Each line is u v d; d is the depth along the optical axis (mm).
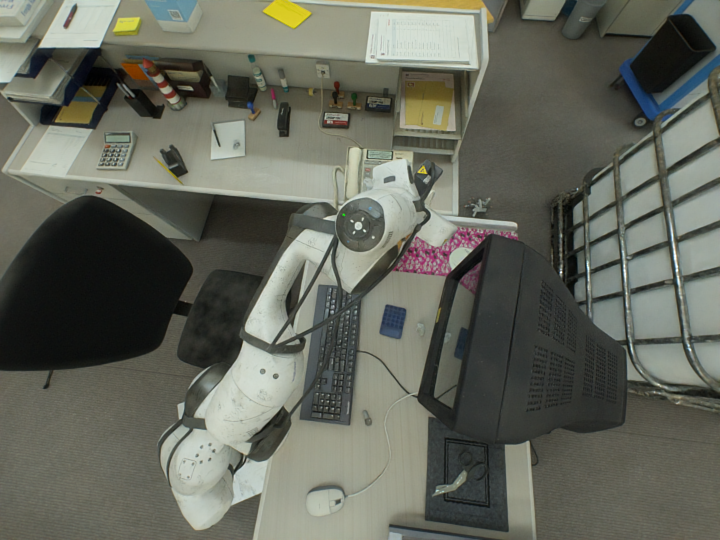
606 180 1495
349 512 817
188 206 1732
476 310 576
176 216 1638
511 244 619
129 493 1423
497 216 1922
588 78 2338
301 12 985
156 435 1507
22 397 1576
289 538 798
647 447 1467
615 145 2109
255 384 413
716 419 1506
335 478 844
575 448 1469
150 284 994
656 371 1075
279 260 453
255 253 1849
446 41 907
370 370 944
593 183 1571
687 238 1014
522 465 851
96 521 1387
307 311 1011
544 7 2465
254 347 428
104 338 860
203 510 631
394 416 898
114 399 1568
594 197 1559
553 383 553
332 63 1204
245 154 1209
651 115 2014
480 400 517
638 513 1376
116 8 1006
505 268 601
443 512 811
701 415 1513
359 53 921
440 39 911
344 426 890
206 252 1855
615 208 1393
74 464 1467
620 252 1264
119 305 900
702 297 939
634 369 1160
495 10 2404
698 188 1002
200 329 1205
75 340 785
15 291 669
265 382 414
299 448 871
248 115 1259
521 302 574
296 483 841
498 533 798
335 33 955
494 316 567
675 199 1101
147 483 1437
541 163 2062
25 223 1940
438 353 818
